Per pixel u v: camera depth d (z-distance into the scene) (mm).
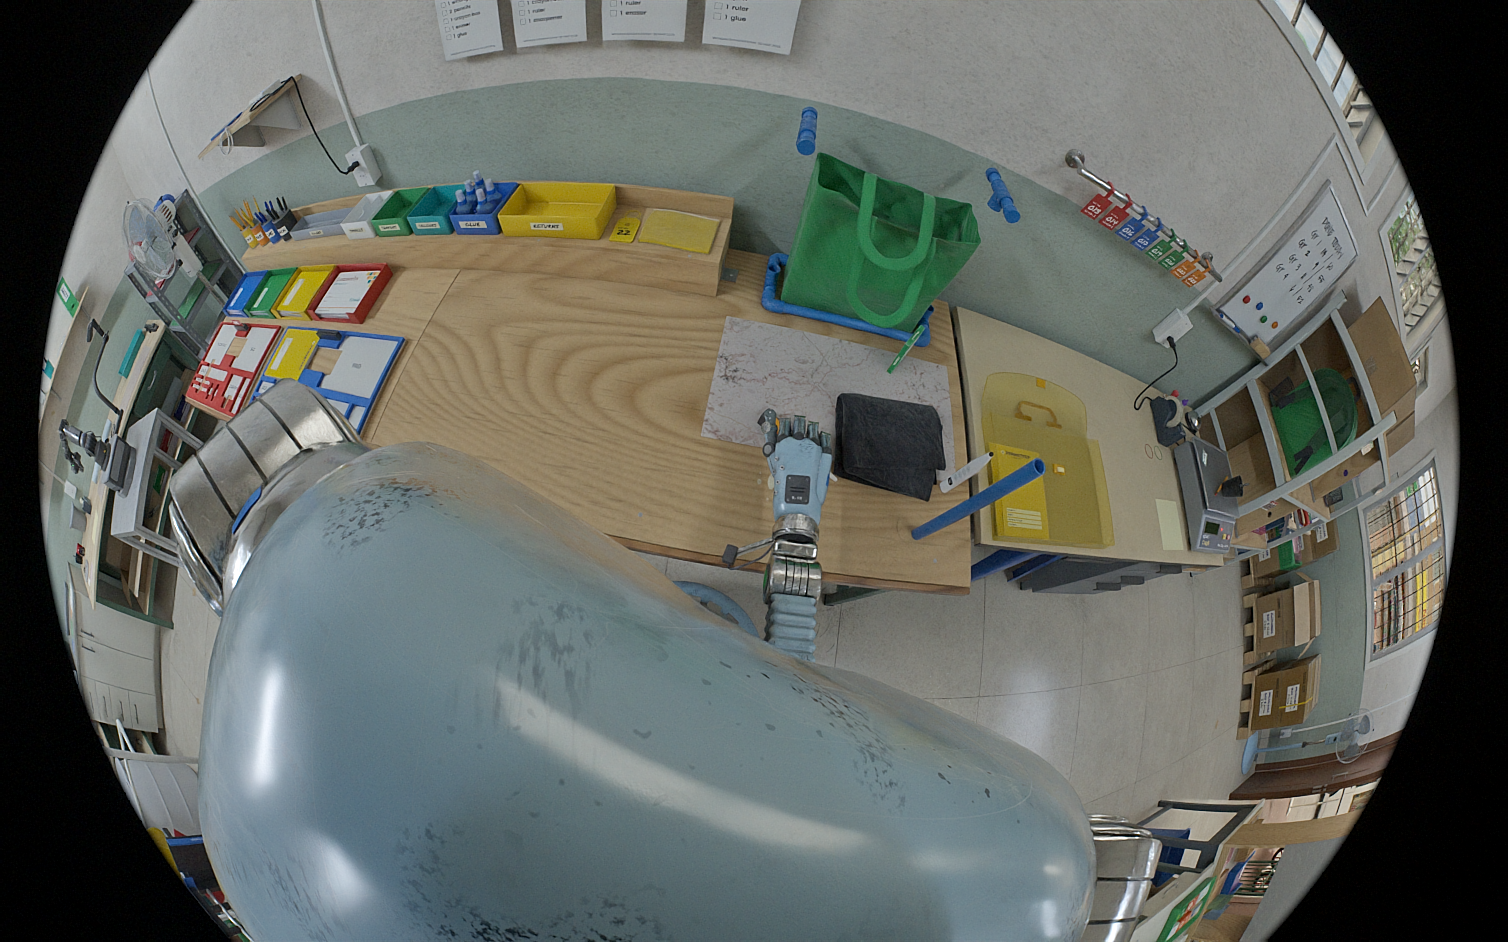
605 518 689
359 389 697
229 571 58
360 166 675
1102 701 1336
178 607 754
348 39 360
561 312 840
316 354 715
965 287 980
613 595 69
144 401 571
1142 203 592
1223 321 684
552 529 87
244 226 651
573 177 834
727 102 658
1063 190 655
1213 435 1153
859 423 778
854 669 1337
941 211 703
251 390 646
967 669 1368
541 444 723
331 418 117
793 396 824
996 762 68
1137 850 69
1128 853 70
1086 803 1126
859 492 766
